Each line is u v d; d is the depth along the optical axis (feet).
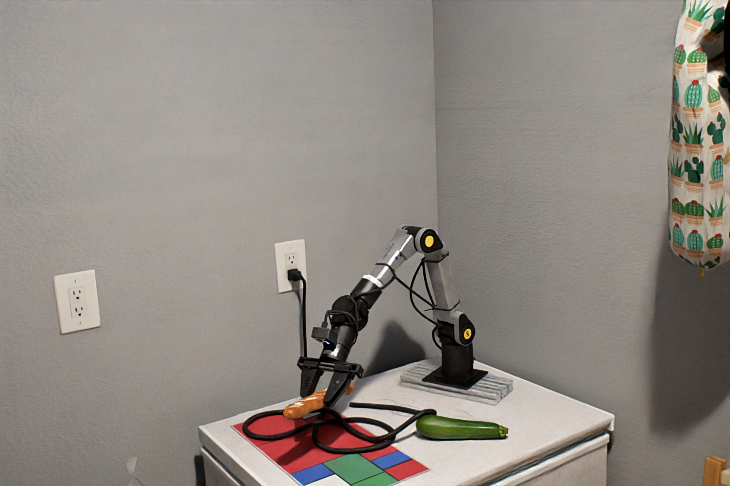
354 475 4.825
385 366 7.009
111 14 5.169
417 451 5.127
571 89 5.557
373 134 6.567
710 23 3.498
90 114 5.182
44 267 5.147
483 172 6.497
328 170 6.354
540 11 5.696
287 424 5.639
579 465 5.446
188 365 5.864
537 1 5.706
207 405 6.007
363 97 6.454
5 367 5.090
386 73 6.557
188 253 5.736
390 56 6.556
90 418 5.476
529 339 6.319
